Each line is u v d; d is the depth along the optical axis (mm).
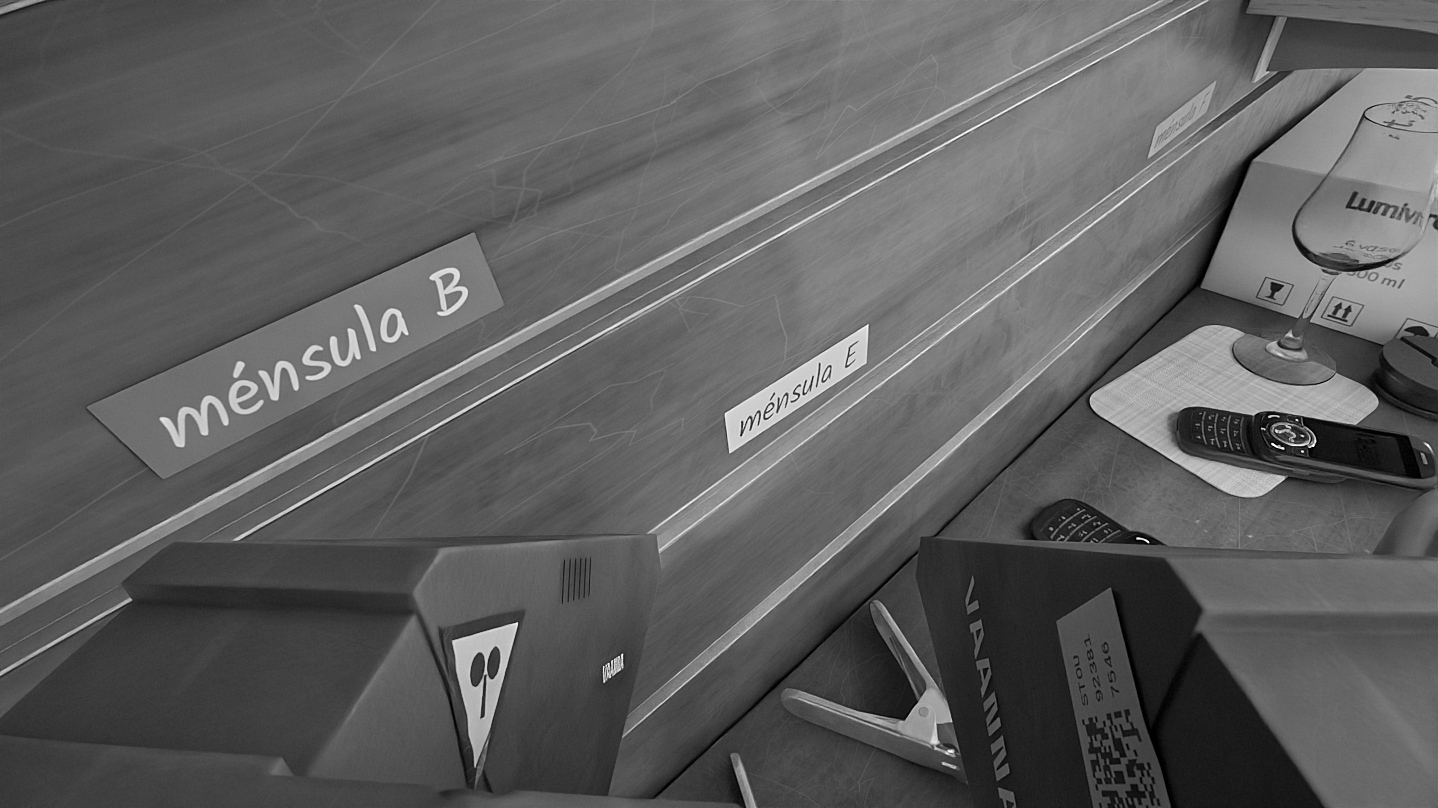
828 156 200
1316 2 332
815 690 356
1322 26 396
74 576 132
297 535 145
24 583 116
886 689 351
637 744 294
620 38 142
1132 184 387
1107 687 55
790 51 173
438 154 129
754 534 275
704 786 327
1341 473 391
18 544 112
